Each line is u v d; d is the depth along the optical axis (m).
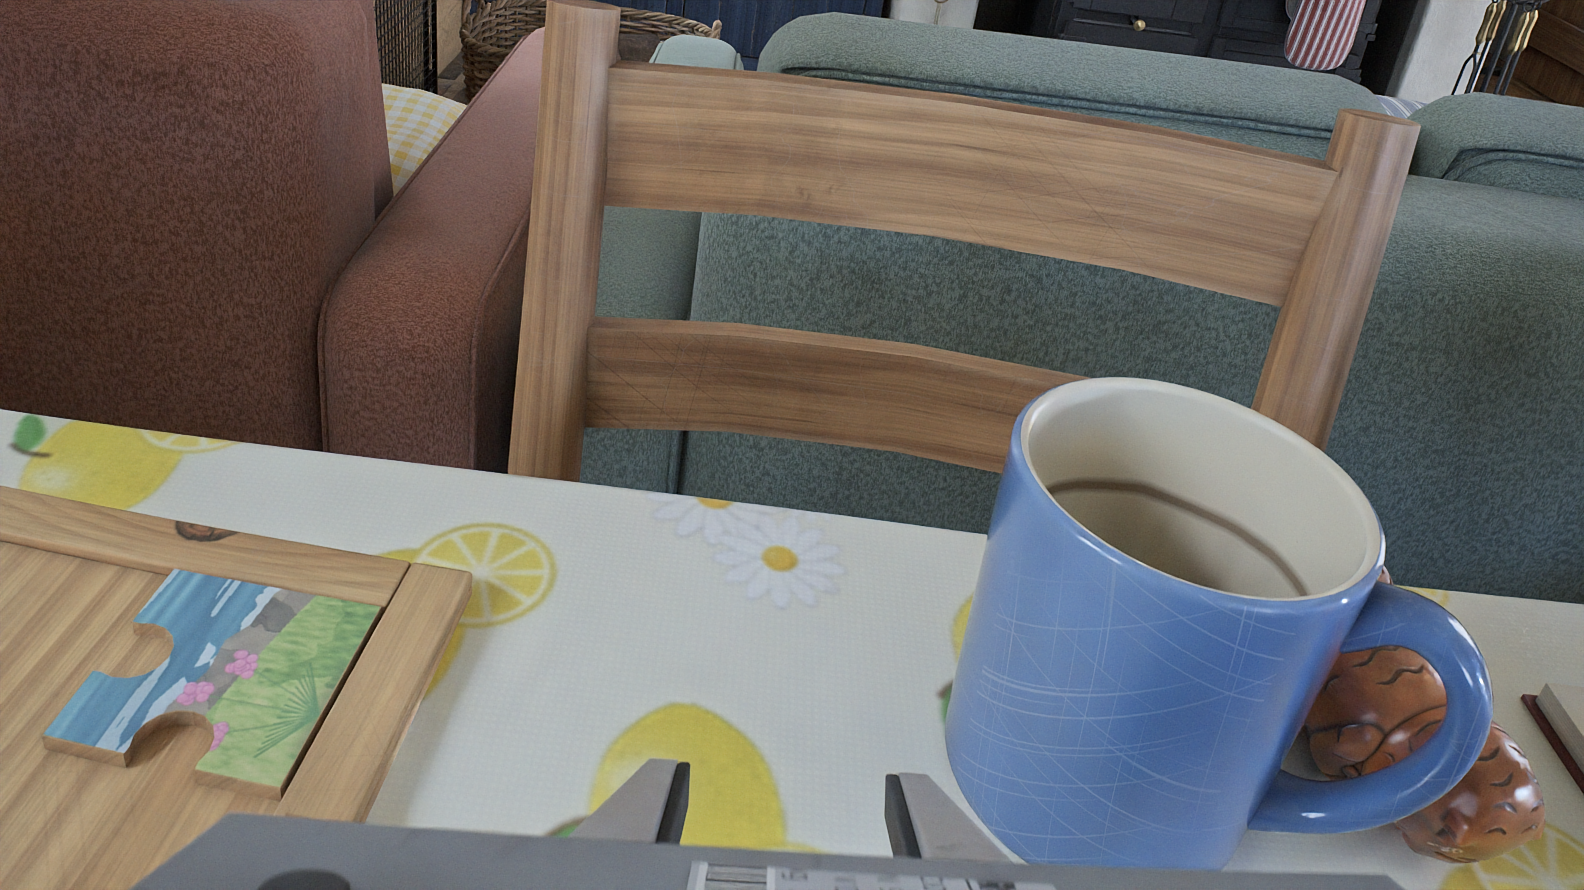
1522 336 0.741
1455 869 0.286
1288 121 0.824
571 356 0.532
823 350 0.546
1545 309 0.733
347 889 0.075
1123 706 0.242
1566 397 0.759
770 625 0.336
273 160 0.758
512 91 1.178
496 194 0.956
